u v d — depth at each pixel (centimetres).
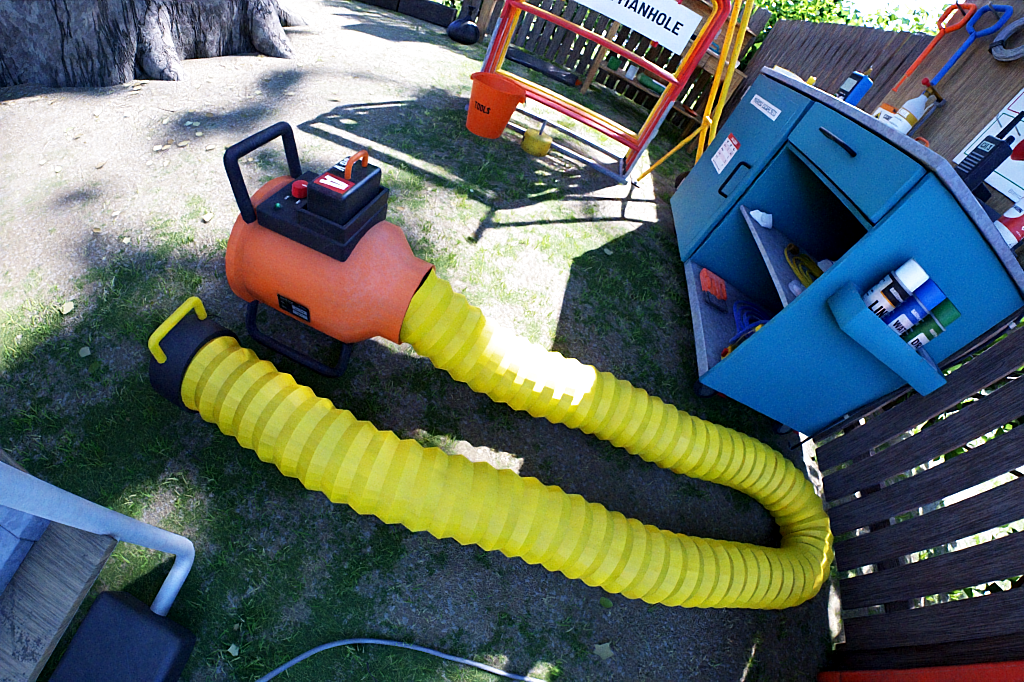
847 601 74.0
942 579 54.2
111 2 78.7
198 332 49.7
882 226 53.2
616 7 130.1
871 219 54.4
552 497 59.9
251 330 67.2
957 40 71.9
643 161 227.2
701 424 81.9
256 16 133.9
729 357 87.3
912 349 59.2
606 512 61.5
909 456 76.4
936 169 41.7
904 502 72.3
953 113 73.6
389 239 62.7
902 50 109.9
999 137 38.3
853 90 84.1
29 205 57.8
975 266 50.1
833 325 71.7
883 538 73.4
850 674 56.7
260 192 55.3
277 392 52.4
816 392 87.6
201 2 111.9
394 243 63.7
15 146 63.4
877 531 76.1
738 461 80.8
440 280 69.8
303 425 50.5
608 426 77.8
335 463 50.0
